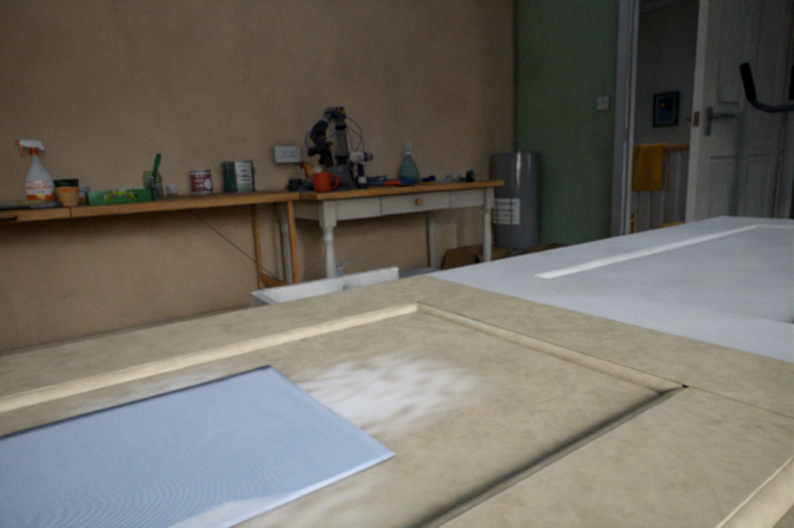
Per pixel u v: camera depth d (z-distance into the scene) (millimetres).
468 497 209
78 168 2308
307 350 390
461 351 374
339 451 244
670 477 207
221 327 438
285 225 2803
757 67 2263
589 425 262
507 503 196
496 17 3629
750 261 638
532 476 212
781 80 2419
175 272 2607
